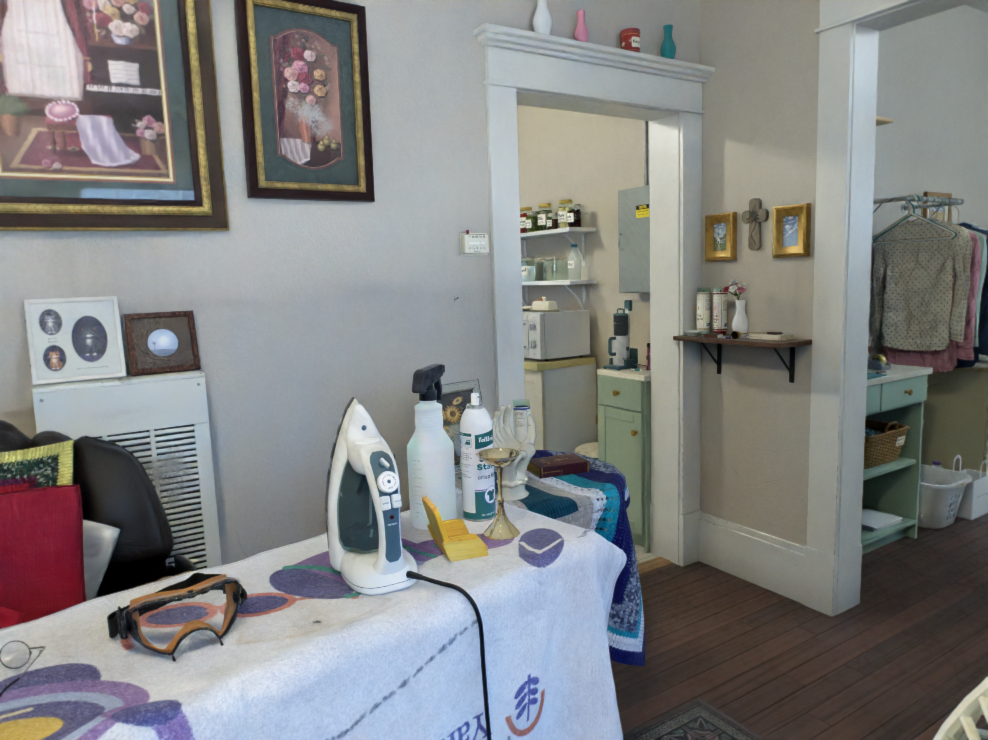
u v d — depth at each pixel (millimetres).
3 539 1215
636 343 3711
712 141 2982
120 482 1565
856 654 2426
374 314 2305
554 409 3841
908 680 2261
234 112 2014
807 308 2682
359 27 2159
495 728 1057
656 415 3249
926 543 3368
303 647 865
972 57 4244
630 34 2684
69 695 792
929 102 4024
